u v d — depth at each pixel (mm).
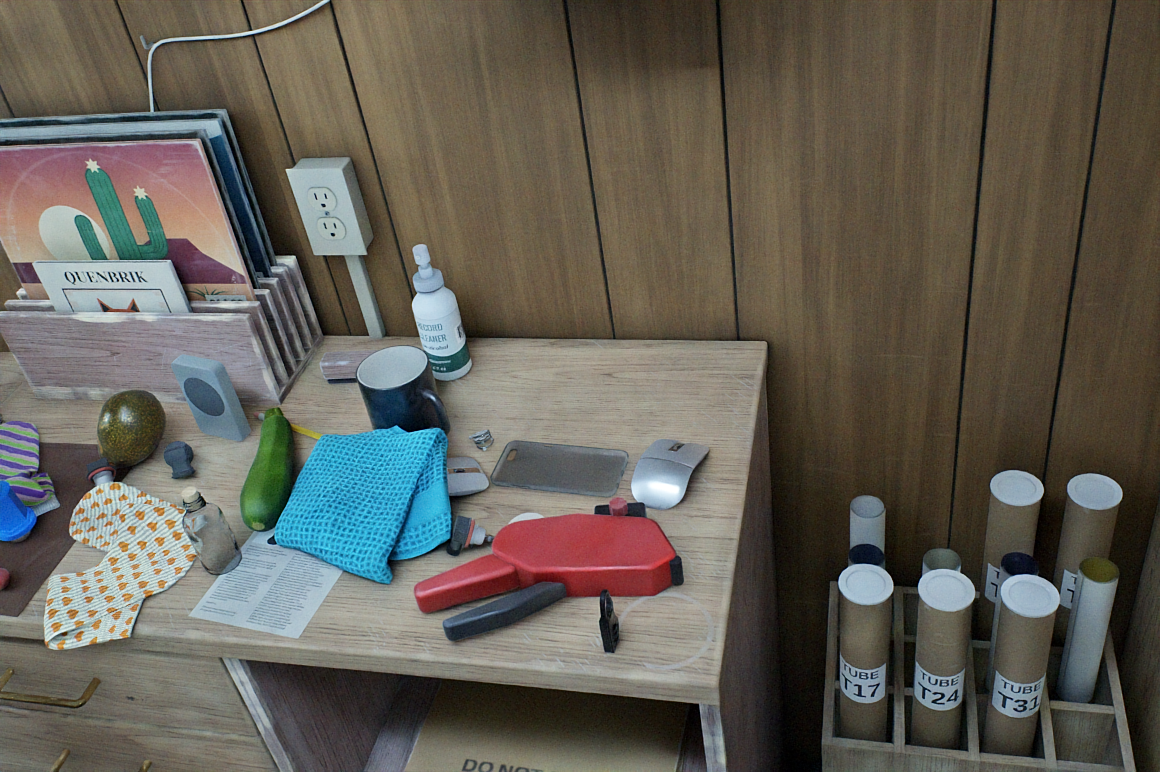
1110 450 1313
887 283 1241
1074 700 1341
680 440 1199
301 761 1239
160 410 1285
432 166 1279
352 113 1259
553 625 1020
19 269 1379
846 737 1351
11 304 1391
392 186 1308
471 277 1364
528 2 1134
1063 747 1356
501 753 1357
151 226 1291
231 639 1066
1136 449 1304
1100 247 1160
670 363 1312
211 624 1085
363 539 1095
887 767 1323
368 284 1396
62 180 1281
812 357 1325
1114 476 1335
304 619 1071
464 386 1336
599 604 953
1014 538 1303
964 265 1207
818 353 1320
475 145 1249
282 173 1332
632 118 1186
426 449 1165
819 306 1279
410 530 1116
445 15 1162
